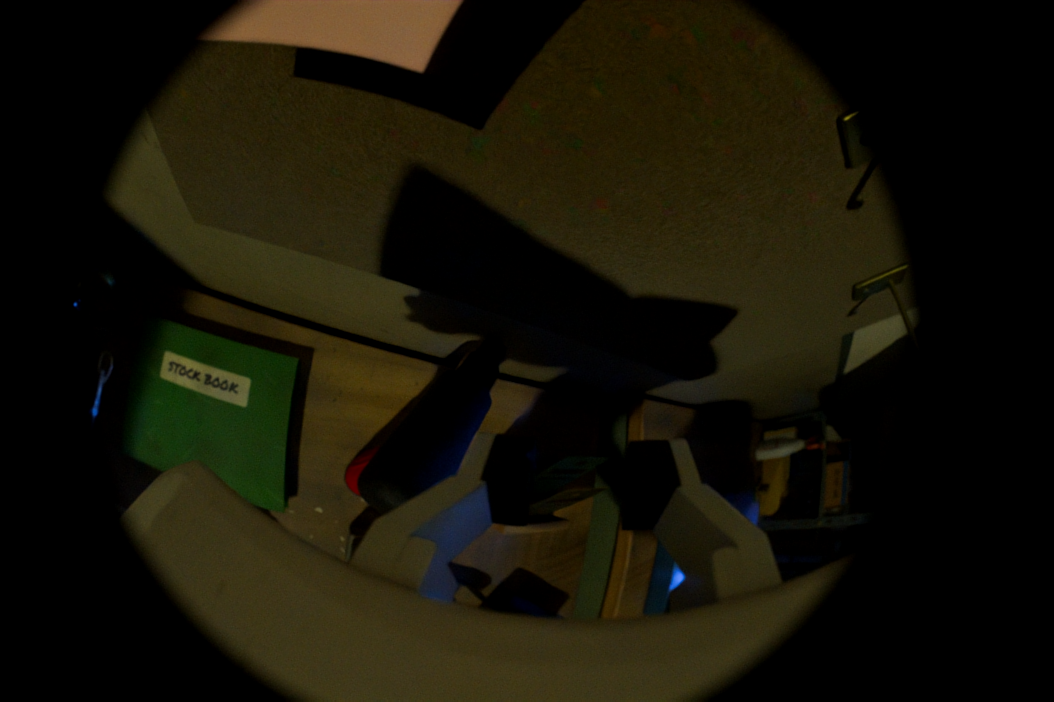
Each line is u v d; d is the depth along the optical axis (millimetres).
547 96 59
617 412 447
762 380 320
